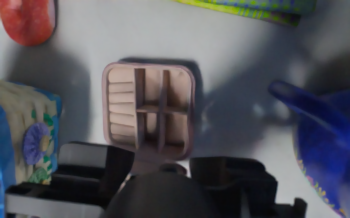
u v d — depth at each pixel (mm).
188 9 180
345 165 89
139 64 183
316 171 109
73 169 105
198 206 61
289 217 94
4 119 139
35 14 192
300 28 161
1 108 139
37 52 232
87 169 105
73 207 86
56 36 220
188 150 188
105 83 191
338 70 160
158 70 198
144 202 60
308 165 117
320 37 158
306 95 89
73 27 212
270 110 183
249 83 182
